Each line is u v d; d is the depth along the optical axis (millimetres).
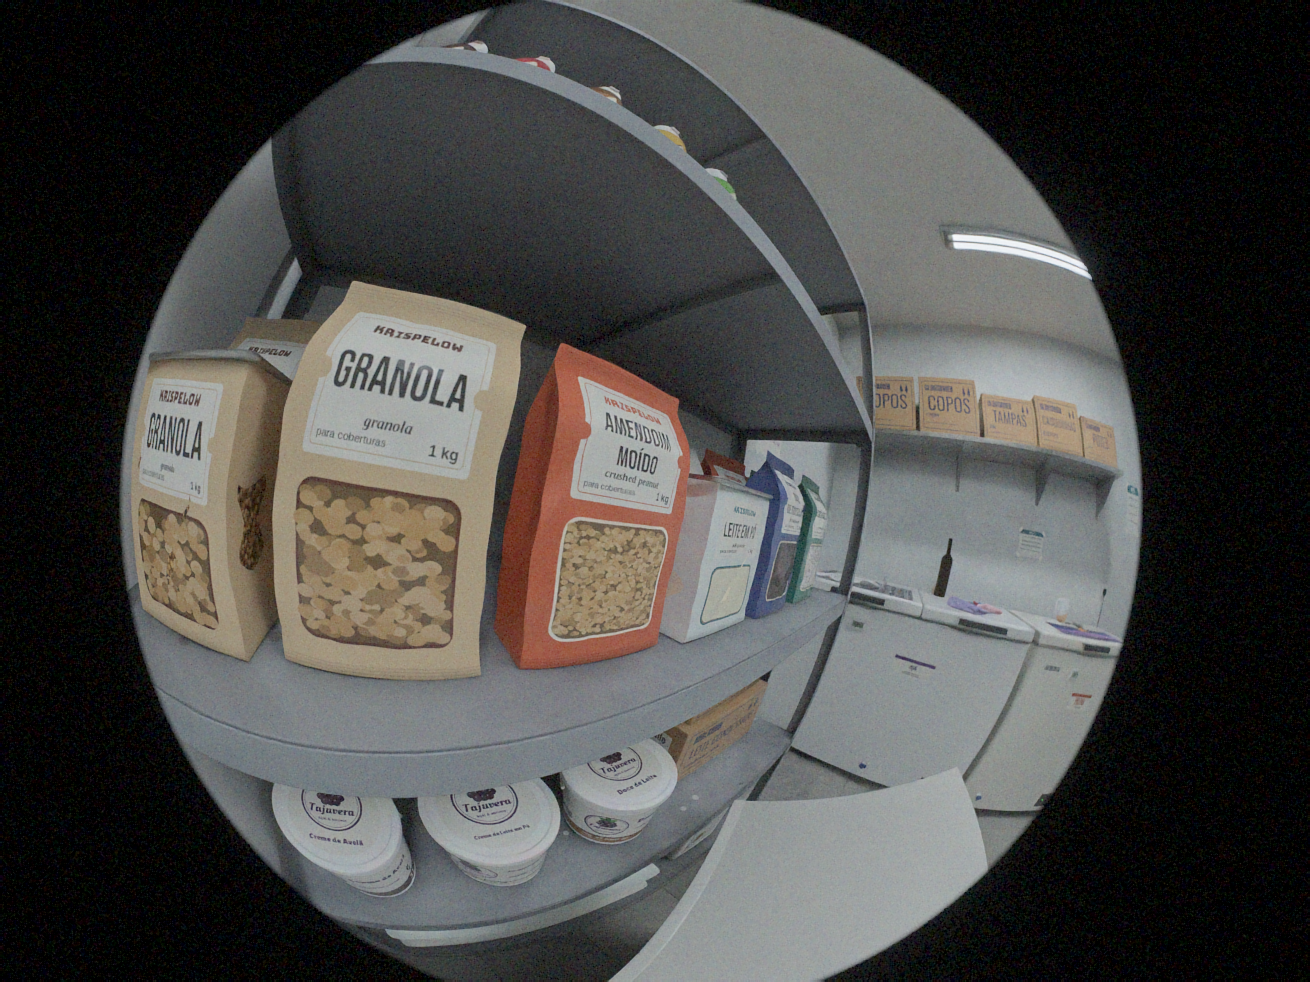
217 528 58
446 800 228
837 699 1033
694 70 138
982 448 913
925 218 556
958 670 639
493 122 103
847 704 989
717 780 501
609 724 172
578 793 312
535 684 190
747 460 1059
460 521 165
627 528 244
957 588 1091
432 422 145
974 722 478
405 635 144
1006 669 444
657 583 280
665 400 303
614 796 319
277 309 206
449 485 156
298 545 105
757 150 300
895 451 1514
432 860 173
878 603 979
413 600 149
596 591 232
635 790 336
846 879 88
